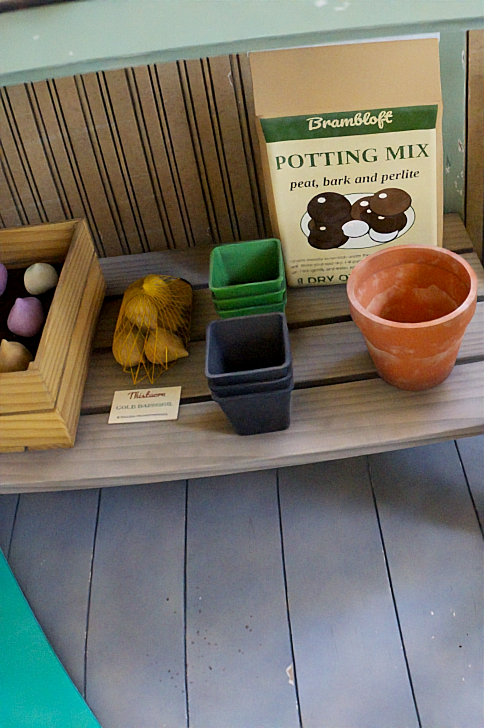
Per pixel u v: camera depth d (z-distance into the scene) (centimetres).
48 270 95.9
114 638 78.9
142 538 92.1
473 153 127.2
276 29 49.5
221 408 79.3
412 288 93.9
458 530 93.1
